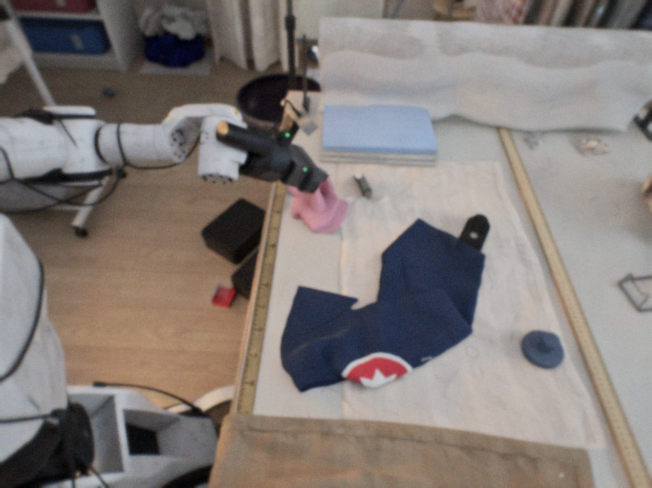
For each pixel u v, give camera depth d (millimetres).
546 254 903
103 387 730
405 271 869
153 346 1713
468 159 1112
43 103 2770
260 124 2181
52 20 2861
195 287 1898
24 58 1580
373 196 1012
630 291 859
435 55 1029
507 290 851
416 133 1081
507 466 646
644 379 741
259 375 726
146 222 2137
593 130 1210
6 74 1628
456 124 1210
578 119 1147
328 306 813
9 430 364
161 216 2165
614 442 671
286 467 633
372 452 651
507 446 657
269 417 677
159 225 2126
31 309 444
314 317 797
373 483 600
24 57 1577
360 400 702
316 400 702
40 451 468
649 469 649
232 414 673
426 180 1054
